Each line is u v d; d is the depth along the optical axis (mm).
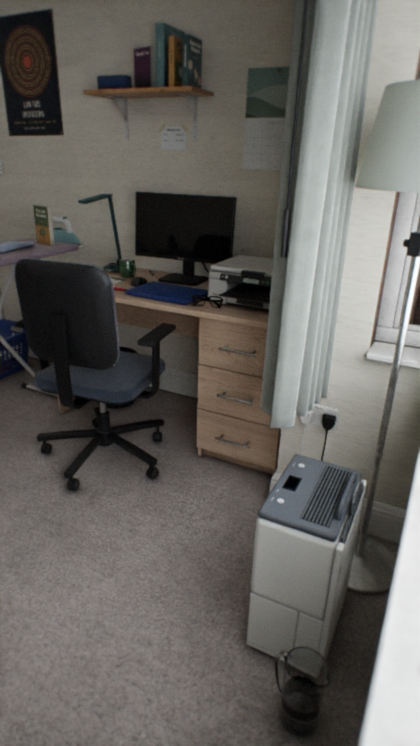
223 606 1623
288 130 1257
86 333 1871
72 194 2940
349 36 1150
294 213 1249
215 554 1835
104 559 1798
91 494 2139
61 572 1737
